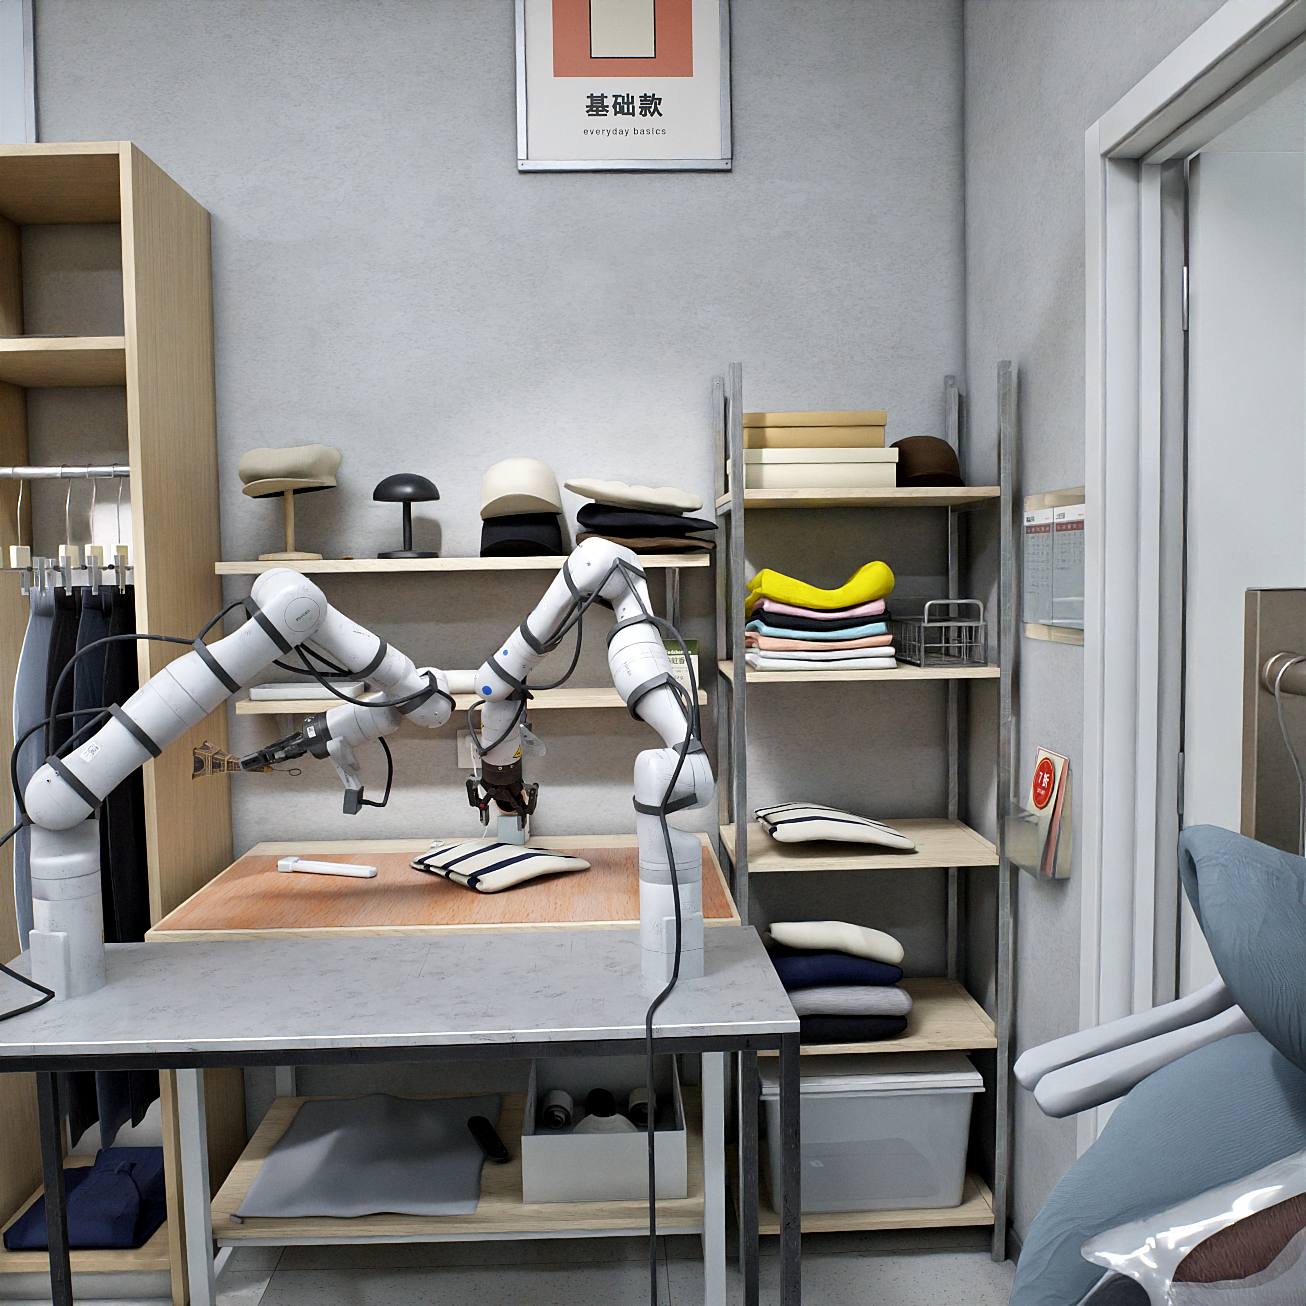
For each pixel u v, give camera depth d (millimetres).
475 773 2607
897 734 2743
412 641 2689
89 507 2635
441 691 1999
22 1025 1598
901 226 2667
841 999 2383
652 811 1726
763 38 2629
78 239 2596
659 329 2663
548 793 2723
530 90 2611
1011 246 2372
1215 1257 541
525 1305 2320
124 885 2211
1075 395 2068
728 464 2604
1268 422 1889
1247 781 867
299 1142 2451
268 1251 2516
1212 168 1863
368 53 2600
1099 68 1928
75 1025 1598
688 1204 2194
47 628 2253
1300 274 1874
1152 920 1976
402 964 1841
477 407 2660
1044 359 2210
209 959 1874
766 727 2731
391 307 2638
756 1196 2025
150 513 2243
